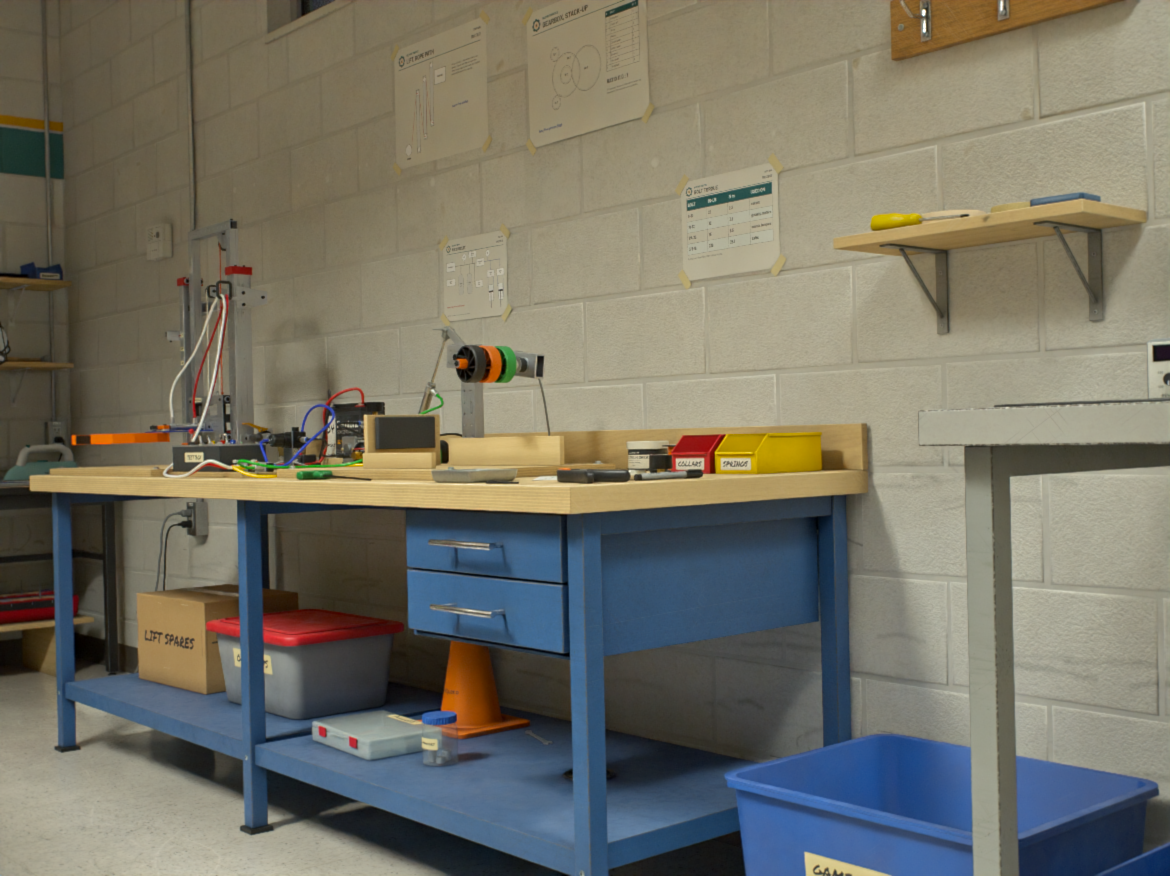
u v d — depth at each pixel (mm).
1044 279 2361
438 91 3701
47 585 5721
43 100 5733
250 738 3094
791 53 2776
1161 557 2214
